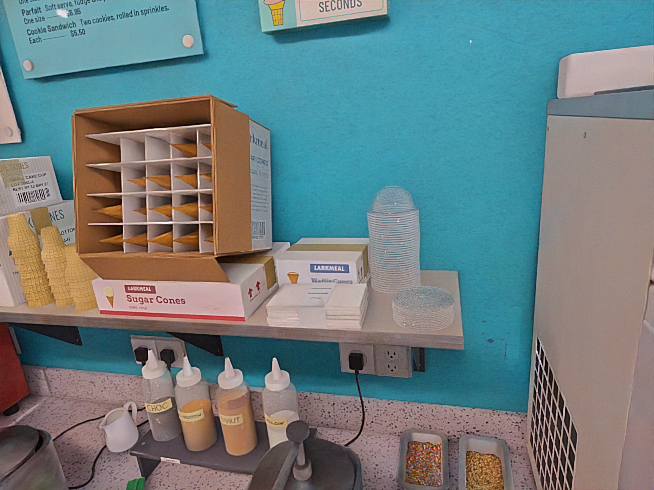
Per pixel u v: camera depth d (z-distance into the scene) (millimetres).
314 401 1126
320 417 1138
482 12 781
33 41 1011
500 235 895
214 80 952
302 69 895
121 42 954
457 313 743
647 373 397
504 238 894
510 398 1003
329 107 905
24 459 833
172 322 810
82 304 894
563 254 674
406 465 949
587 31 749
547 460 780
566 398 659
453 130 855
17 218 893
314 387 1142
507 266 911
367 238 943
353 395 1117
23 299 969
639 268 411
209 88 961
